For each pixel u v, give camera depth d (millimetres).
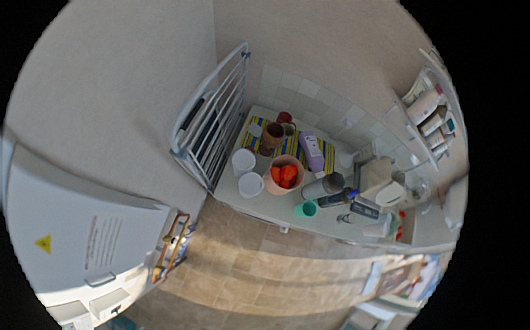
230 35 463
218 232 1426
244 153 562
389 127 466
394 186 407
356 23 178
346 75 413
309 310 1037
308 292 1147
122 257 274
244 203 654
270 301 1137
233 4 307
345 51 319
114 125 273
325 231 601
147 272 637
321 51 381
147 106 363
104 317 134
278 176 552
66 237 104
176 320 992
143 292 598
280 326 973
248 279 1248
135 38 190
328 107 623
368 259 1204
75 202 132
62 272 67
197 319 1027
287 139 765
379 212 614
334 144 768
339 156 734
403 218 732
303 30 332
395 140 489
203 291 1185
